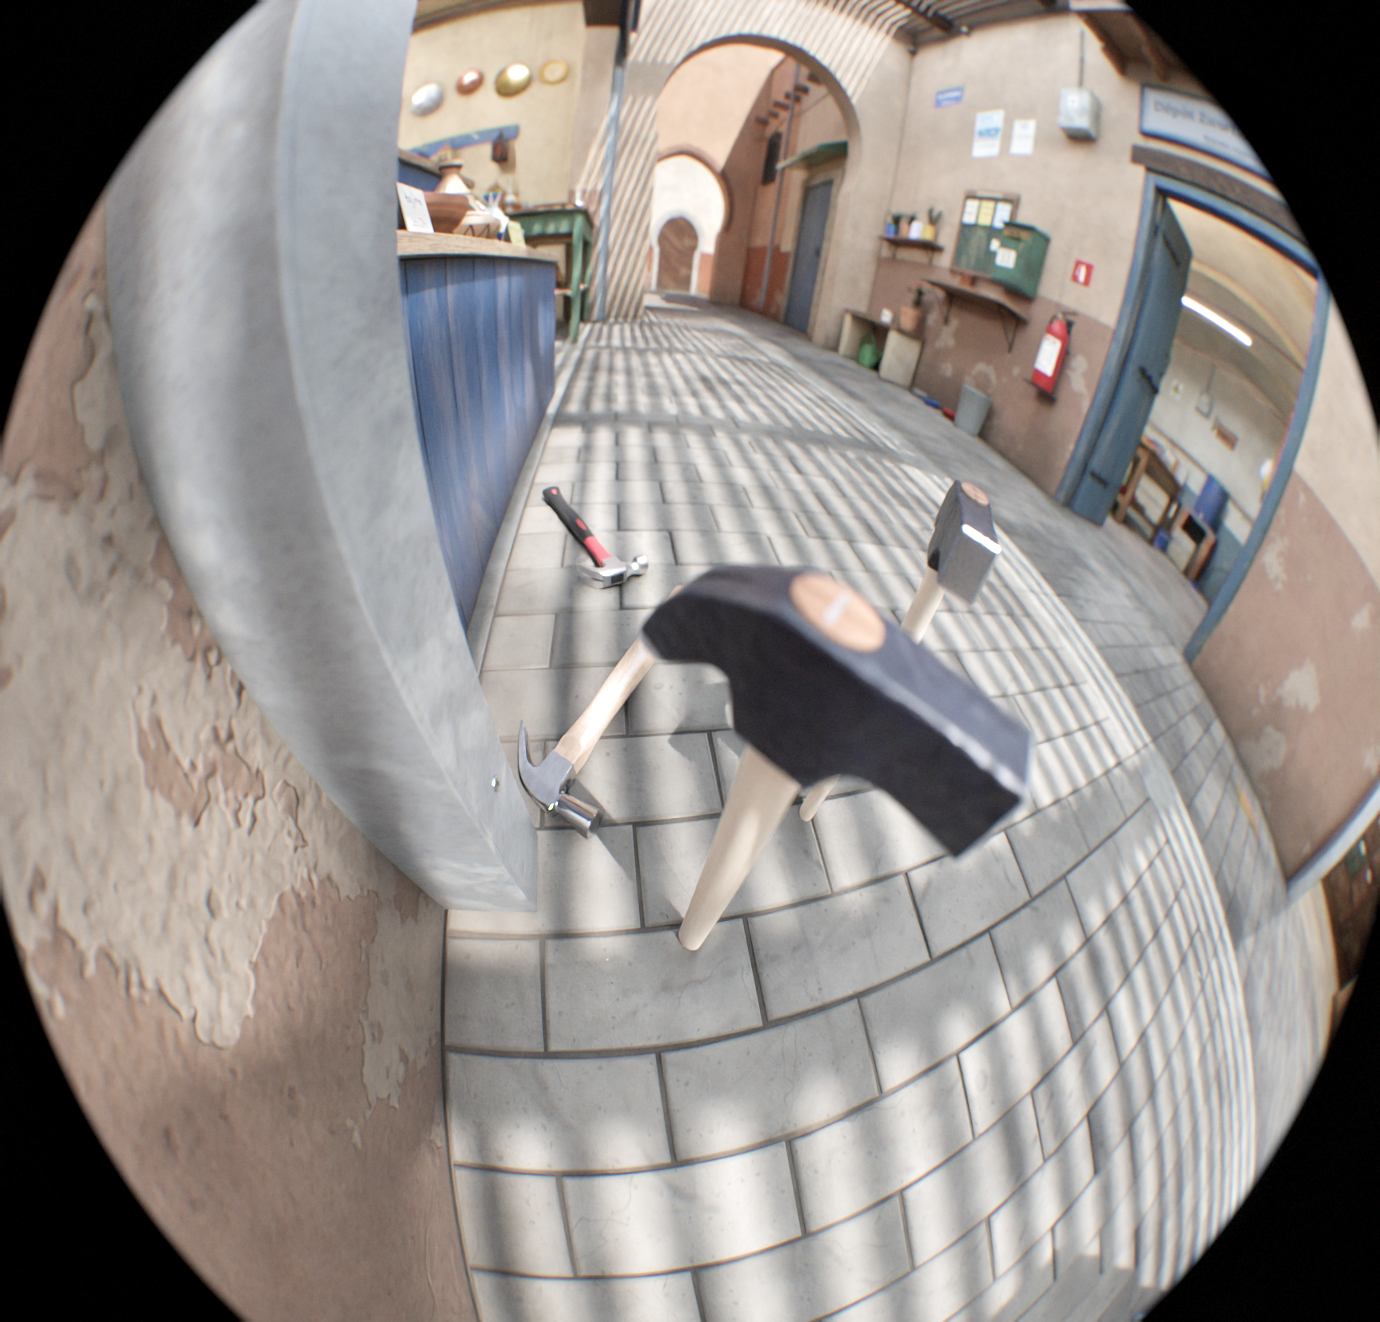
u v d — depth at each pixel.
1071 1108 0.190
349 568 0.098
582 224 1.597
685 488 0.884
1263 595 0.482
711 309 5.127
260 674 0.111
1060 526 1.442
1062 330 1.302
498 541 0.689
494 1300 0.091
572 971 0.312
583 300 2.753
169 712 0.065
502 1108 0.222
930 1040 0.283
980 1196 0.158
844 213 2.622
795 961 0.338
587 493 0.828
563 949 0.323
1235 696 0.672
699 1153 0.223
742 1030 0.299
